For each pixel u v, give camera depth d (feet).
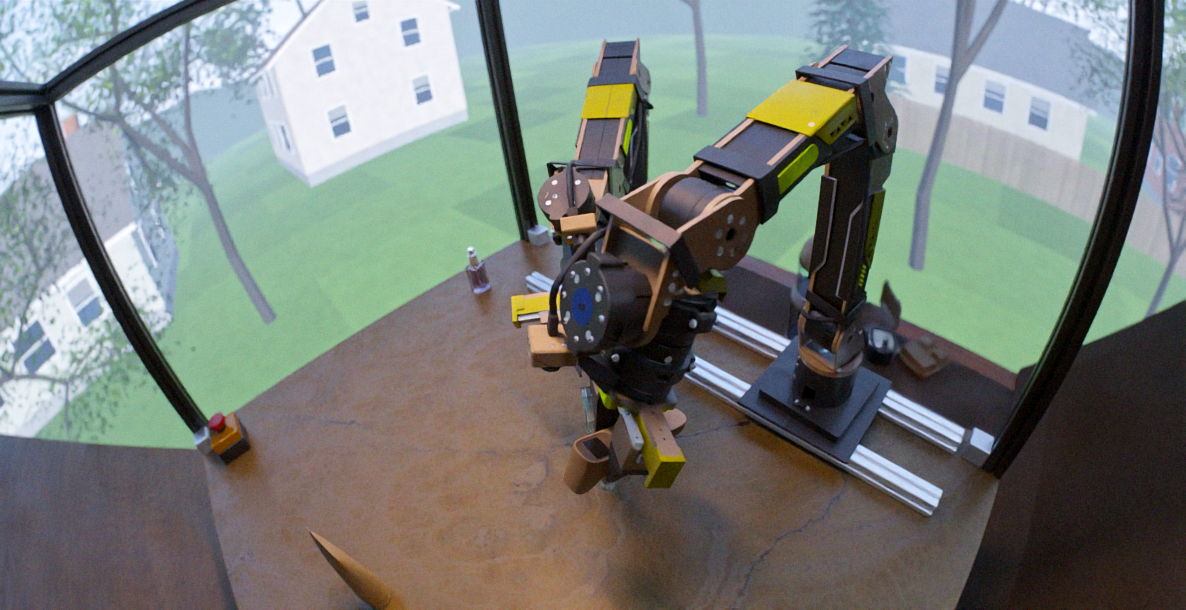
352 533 1.958
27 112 0.860
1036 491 3.384
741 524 1.841
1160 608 1.045
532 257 3.751
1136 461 2.265
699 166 1.196
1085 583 1.997
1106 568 1.880
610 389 1.328
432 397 2.651
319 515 2.039
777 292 7.607
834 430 1.937
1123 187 0.818
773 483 1.970
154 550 2.360
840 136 1.163
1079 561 2.230
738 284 7.900
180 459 3.450
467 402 2.594
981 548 3.494
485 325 3.129
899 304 6.072
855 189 1.460
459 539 1.926
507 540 1.911
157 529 2.558
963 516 1.595
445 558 1.852
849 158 1.428
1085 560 2.171
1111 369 3.391
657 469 1.148
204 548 2.749
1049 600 2.239
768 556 1.702
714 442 2.200
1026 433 1.479
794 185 1.144
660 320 1.091
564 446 2.292
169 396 2.187
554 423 2.415
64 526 1.784
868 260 1.596
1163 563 1.283
